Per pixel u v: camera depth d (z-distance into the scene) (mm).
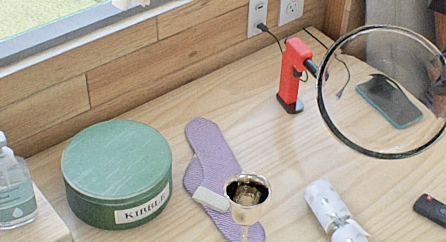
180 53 1424
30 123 1275
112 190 1155
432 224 1234
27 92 1230
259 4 1484
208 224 1217
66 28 1245
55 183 1272
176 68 1442
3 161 925
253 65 1538
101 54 1289
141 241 1186
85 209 1179
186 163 1319
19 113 1245
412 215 1247
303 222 1227
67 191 1200
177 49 1412
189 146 1352
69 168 1187
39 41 1216
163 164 1201
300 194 1274
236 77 1507
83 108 1339
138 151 1221
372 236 1210
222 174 1280
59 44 1240
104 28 1280
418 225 1231
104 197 1144
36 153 1327
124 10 1227
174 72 1447
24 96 1231
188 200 1254
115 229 1197
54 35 1229
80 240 1183
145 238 1190
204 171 1285
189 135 1361
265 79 1505
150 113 1415
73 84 1288
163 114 1415
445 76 998
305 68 1343
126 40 1309
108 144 1230
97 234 1193
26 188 965
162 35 1362
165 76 1437
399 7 1457
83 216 1199
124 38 1303
